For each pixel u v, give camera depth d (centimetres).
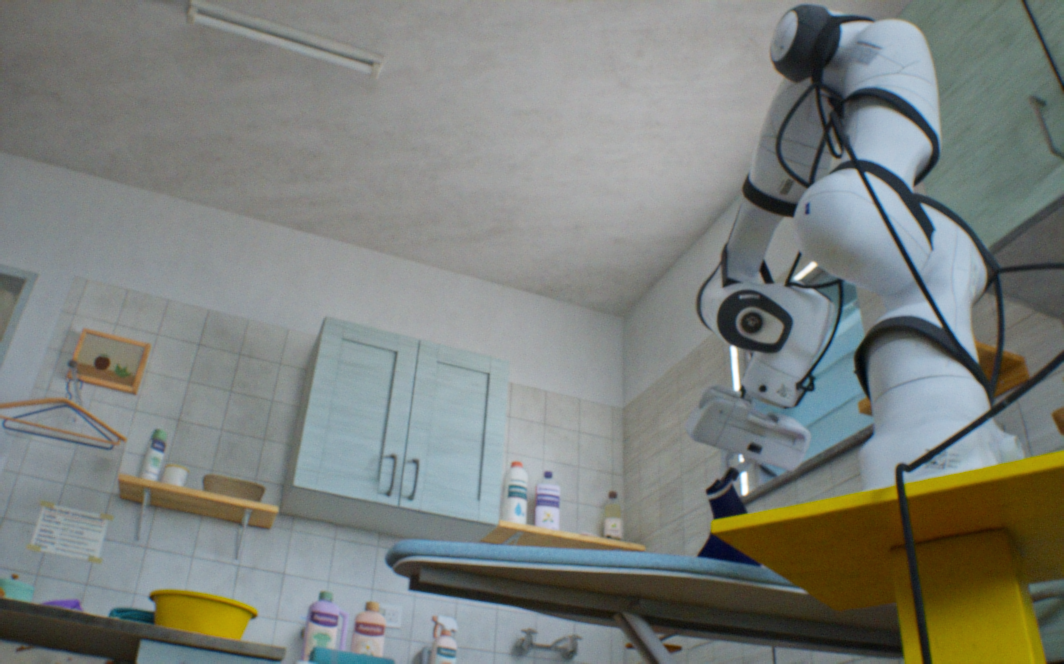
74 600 204.1
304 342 311.7
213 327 300.6
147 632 195.3
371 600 275.5
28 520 246.1
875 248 83.8
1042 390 162.9
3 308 390.7
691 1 231.6
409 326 332.0
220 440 282.1
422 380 288.2
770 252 273.7
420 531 283.4
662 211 311.2
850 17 102.1
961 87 159.7
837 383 237.6
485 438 286.6
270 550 270.9
